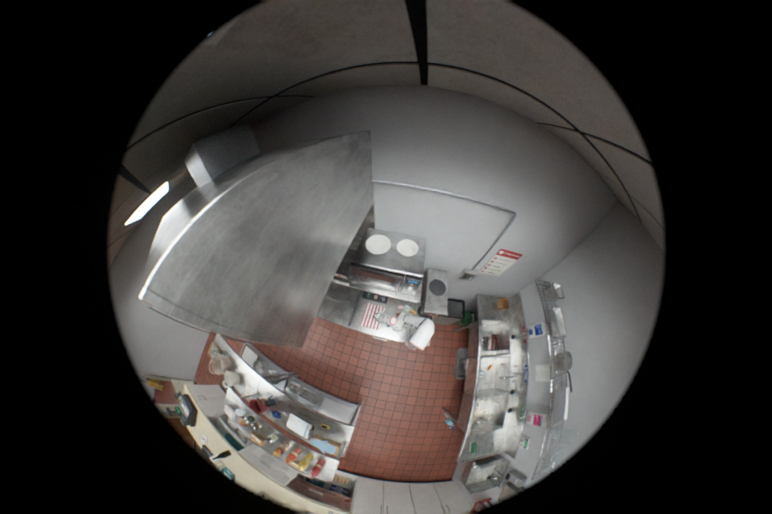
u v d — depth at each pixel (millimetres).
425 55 130
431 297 1141
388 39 80
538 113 182
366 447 760
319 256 450
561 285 734
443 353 1830
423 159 659
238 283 169
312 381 1450
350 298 1618
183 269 67
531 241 803
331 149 356
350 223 656
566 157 284
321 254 461
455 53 93
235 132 353
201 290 95
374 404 1304
